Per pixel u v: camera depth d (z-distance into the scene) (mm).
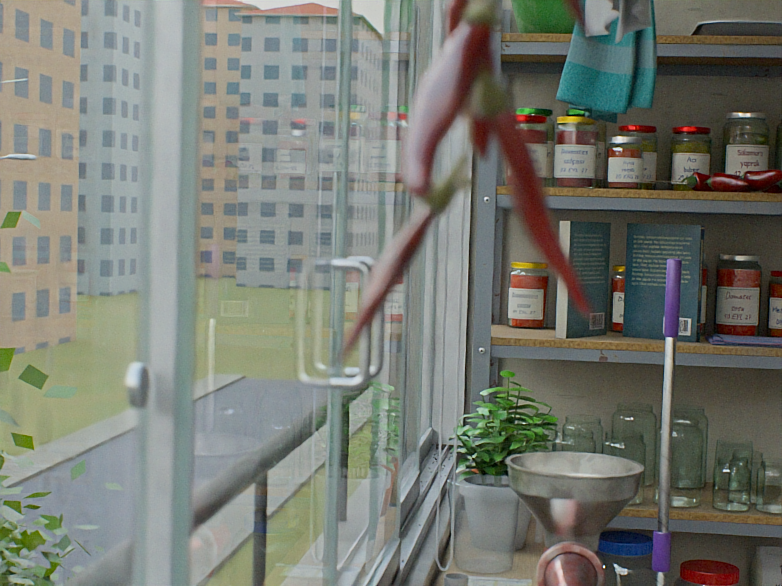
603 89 1997
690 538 2968
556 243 551
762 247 2912
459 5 552
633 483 1663
